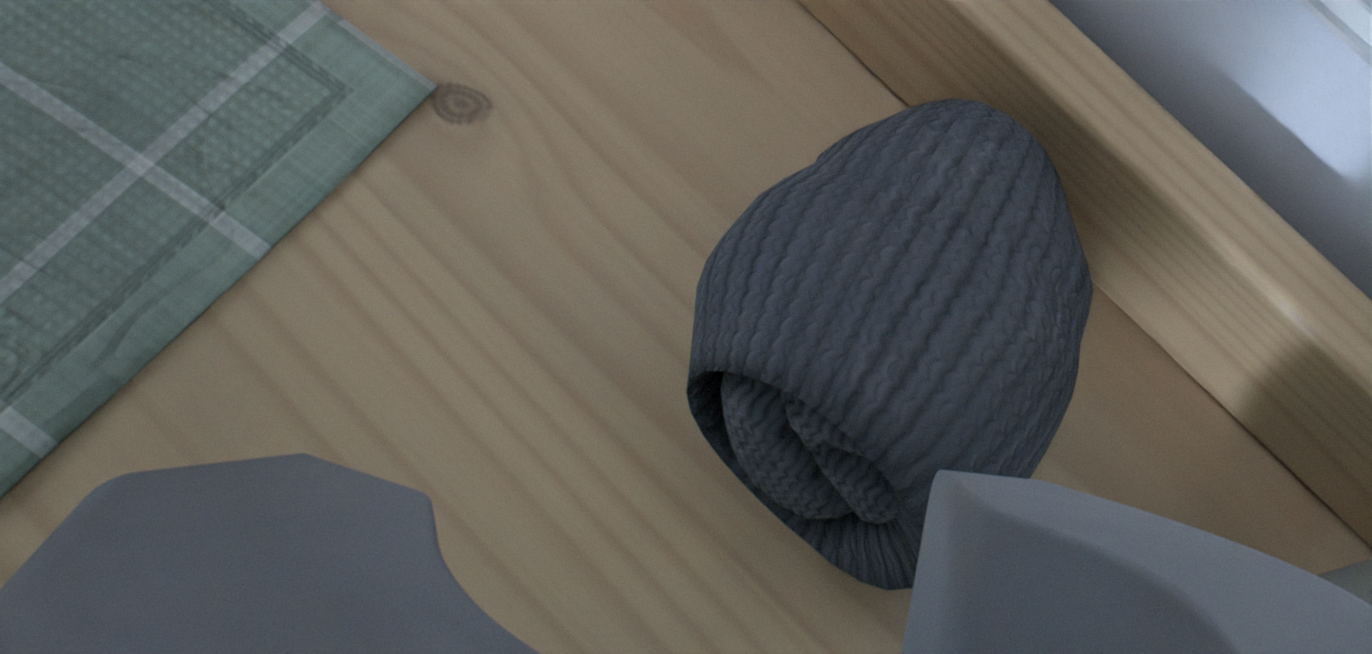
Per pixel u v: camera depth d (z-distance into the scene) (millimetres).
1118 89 324
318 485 115
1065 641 119
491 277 308
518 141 325
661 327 315
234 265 291
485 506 286
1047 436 281
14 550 258
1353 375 311
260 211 298
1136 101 324
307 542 97
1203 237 316
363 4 328
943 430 259
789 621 294
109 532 99
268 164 303
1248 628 102
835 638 296
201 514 104
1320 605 110
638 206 326
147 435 273
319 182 304
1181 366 352
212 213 294
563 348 306
